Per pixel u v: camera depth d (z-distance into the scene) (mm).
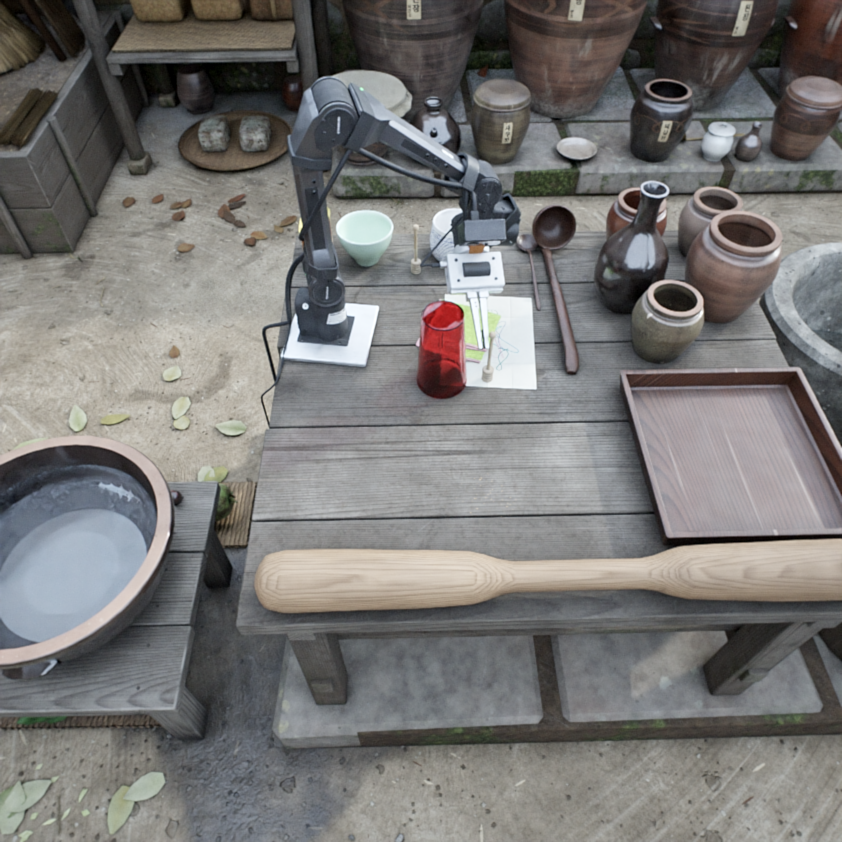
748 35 2441
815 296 1519
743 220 1192
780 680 1313
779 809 1279
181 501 1326
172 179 2648
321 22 2774
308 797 1294
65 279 2267
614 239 1192
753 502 999
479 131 2384
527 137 2610
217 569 1490
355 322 1242
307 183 966
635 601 912
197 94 2896
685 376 1127
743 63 2566
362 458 1062
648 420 1097
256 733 1367
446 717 1272
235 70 3015
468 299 1100
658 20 2568
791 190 2558
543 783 1309
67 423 1875
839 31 2456
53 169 2231
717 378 1131
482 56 2986
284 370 1181
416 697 1295
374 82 2382
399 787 1305
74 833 1256
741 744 1351
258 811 1279
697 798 1291
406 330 1245
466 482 1033
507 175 2489
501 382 1161
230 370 2001
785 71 2720
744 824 1263
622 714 1278
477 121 2367
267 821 1269
